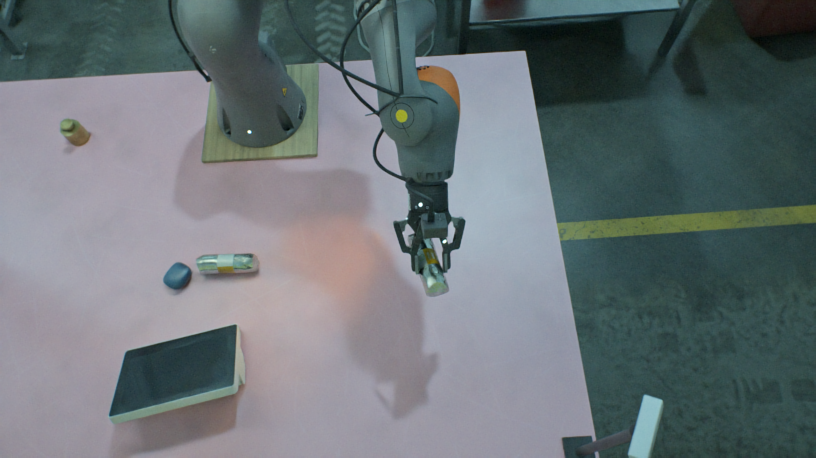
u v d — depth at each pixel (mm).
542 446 1204
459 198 1461
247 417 1247
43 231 1456
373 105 1594
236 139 1521
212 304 1360
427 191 1043
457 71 1636
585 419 1224
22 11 2888
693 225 2276
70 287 1389
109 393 1278
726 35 2685
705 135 2454
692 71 2601
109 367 1303
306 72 1633
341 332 1321
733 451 1920
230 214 1461
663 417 1972
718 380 2019
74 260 1419
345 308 1346
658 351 2069
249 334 1326
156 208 1475
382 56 977
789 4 2489
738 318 2111
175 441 1230
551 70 2628
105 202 1487
